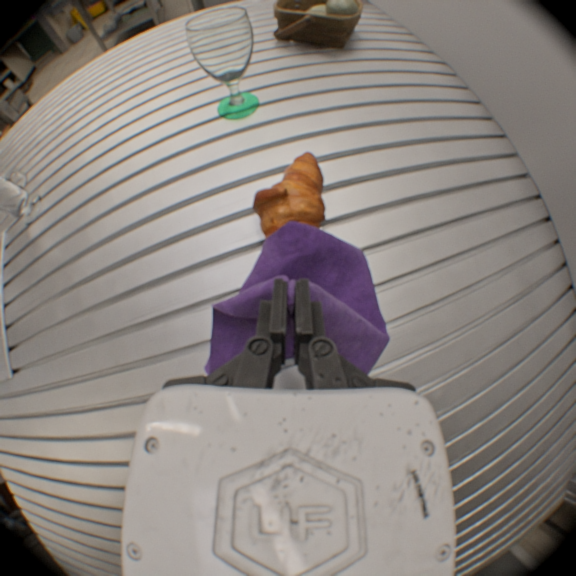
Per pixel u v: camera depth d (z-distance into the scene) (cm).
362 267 23.9
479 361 24.3
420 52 33.0
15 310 26.2
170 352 26.3
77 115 32.5
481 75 26.9
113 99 32.3
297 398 7.2
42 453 22.2
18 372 25.7
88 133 31.1
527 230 27.8
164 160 29.5
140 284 26.3
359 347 21.5
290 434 6.3
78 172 29.6
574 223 22.1
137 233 27.3
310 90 30.4
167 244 28.3
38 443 22.5
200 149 29.0
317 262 23.6
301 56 32.1
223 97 30.7
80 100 33.5
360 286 24.3
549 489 19.0
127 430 23.6
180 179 29.4
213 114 30.0
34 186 30.0
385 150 28.5
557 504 17.6
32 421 23.2
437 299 25.4
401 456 5.7
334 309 18.1
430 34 30.6
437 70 31.9
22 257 27.7
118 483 22.2
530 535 44.7
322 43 32.0
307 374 11.3
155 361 26.1
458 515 20.4
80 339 25.4
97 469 22.4
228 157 28.9
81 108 32.8
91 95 33.8
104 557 18.6
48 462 22.1
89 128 31.3
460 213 27.0
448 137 29.3
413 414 6.7
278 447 6.0
